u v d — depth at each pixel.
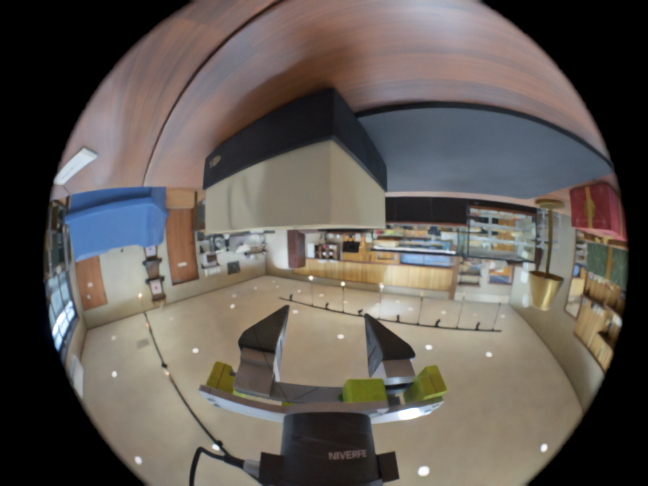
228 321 2.993
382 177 0.155
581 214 0.057
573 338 0.633
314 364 2.068
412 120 0.085
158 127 0.054
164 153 0.088
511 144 0.070
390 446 0.899
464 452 0.593
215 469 0.465
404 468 0.650
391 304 3.930
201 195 2.844
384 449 0.879
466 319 2.855
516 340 1.775
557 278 0.161
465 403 1.133
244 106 0.071
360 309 3.412
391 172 0.199
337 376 1.855
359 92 0.069
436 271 3.997
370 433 0.066
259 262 6.331
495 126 0.061
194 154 0.111
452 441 0.763
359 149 0.094
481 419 0.851
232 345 2.283
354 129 0.086
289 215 0.085
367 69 0.051
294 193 0.082
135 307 2.343
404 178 0.219
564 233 1.133
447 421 1.003
